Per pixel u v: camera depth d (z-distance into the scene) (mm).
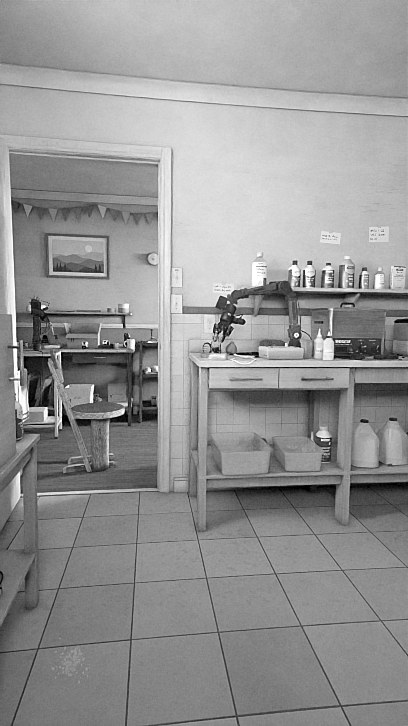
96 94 2378
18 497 2492
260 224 2565
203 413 2105
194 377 2512
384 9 1842
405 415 2814
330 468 2274
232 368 2080
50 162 3621
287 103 2503
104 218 4567
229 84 2396
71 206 4514
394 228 2674
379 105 2563
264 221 2566
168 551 1981
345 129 2572
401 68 2252
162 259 2503
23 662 1355
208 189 2506
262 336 2638
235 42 2047
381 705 1227
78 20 1923
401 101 2554
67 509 2403
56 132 2372
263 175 2538
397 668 1354
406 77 2332
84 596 1663
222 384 2082
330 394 2733
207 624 1519
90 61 2213
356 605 1636
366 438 2287
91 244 4569
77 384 4372
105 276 4621
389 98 2526
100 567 1852
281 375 2116
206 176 2497
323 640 1457
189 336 2580
